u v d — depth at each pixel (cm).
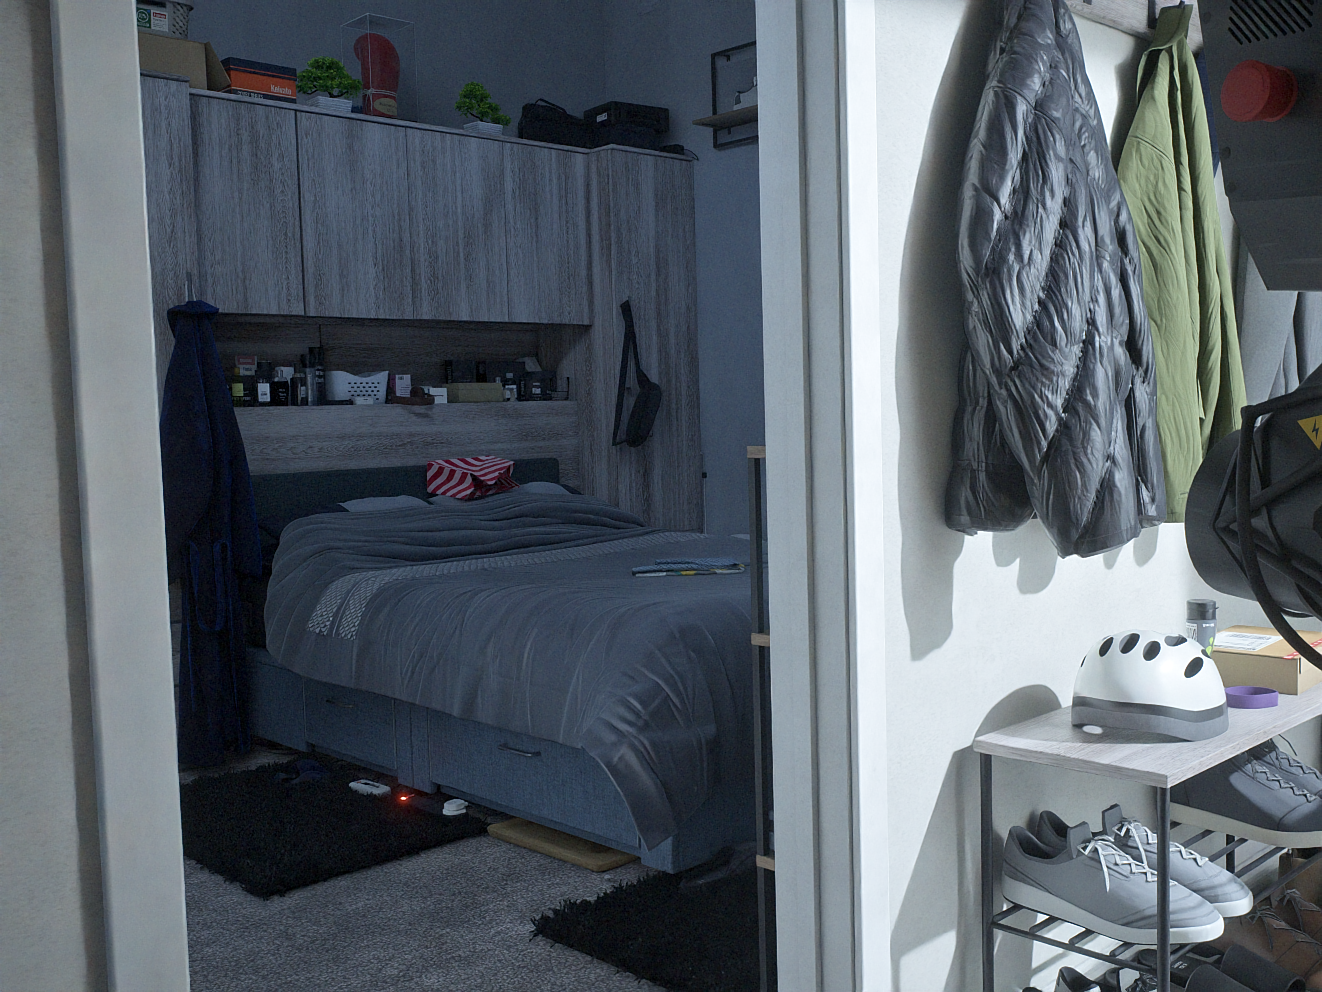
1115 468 165.7
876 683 165.9
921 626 174.7
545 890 287.2
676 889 274.6
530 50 540.6
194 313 383.1
